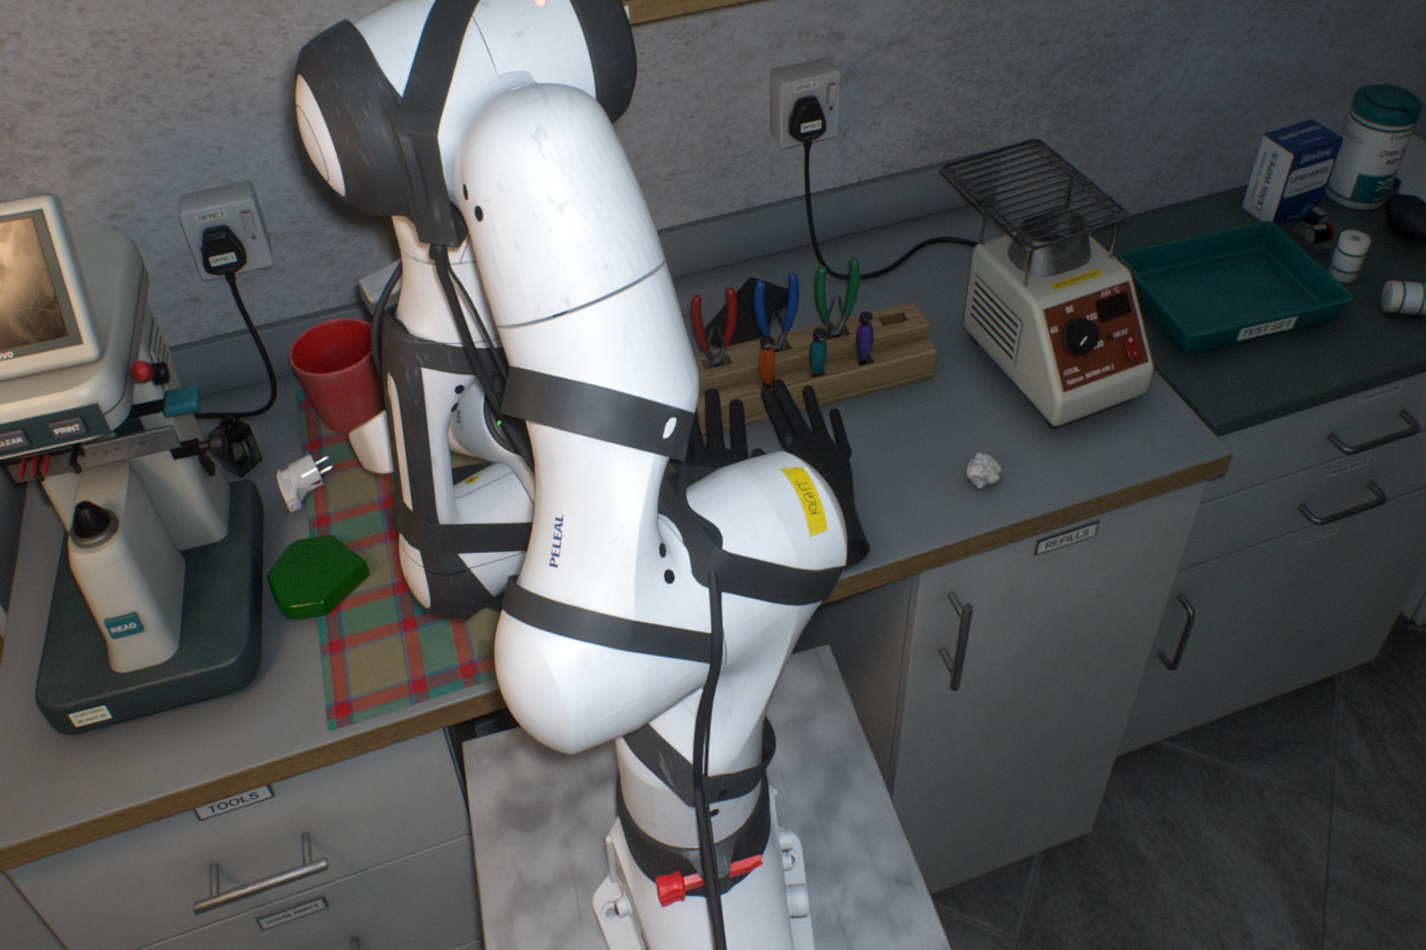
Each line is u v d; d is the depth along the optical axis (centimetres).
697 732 73.8
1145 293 164.5
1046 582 140.5
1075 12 160.4
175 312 141.8
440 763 121.8
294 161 135.6
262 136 132.6
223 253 132.5
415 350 84.3
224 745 111.2
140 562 108.5
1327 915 186.8
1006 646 146.1
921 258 163.3
